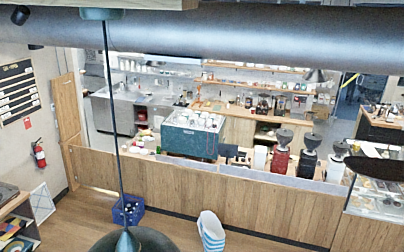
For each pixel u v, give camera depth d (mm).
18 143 3421
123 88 6204
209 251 3405
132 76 6173
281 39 1542
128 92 6142
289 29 1518
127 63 5886
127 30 1789
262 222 3590
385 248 3196
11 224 3226
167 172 3720
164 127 3614
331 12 1488
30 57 3380
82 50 8038
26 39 2113
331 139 6288
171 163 3639
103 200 4317
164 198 3928
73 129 4248
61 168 4239
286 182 3248
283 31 1529
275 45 1568
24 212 3312
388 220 3046
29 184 3677
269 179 3299
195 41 1695
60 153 4173
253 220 3620
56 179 4165
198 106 5415
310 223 3382
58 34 1967
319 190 3164
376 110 5376
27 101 3428
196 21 1655
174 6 470
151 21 1730
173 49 1786
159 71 5734
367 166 580
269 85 5211
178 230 3810
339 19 1461
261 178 3325
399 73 1501
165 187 3838
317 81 2834
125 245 813
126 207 4149
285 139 3264
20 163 3491
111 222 3910
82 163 4256
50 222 3878
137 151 3838
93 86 8201
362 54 1461
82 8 530
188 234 3751
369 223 3128
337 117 7418
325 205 3223
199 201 3759
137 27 1764
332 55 1510
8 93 3181
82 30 1889
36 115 3632
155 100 5730
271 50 1592
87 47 2018
